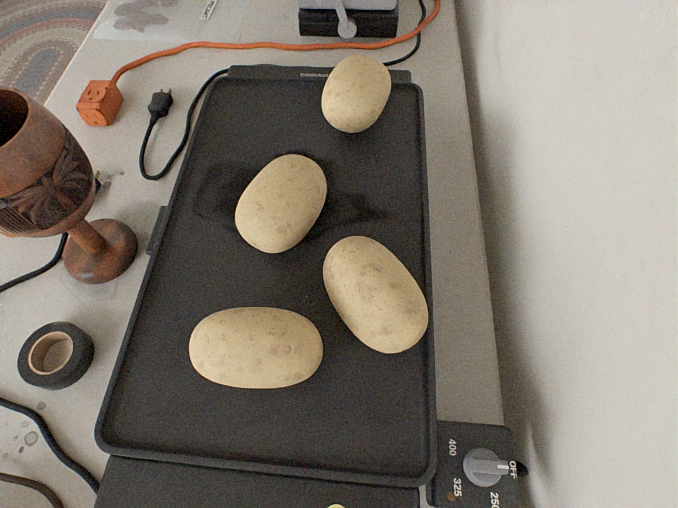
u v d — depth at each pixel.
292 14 0.671
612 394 0.247
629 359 0.234
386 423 0.309
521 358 0.381
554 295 0.327
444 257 0.439
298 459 0.298
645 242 0.228
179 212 0.412
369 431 0.306
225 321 0.284
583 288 0.287
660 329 0.212
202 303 0.363
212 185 0.428
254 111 0.480
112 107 0.553
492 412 0.360
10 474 0.343
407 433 0.304
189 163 0.440
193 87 0.590
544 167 0.360
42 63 1.832
